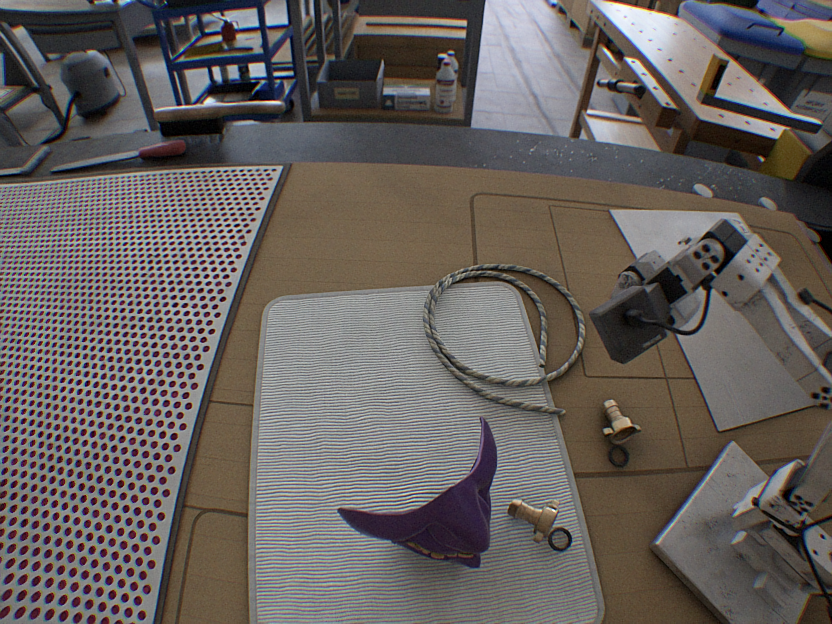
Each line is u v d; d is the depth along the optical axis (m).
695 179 0.842
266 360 0.525
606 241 0.681
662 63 1.276
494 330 0.565
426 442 0.474
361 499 0.434
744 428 0.492
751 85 1.293
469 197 0.726
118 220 0.667
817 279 0.669
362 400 0.500
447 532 0.332
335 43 2.460
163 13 1.654
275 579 0.379
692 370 0.541
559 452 0.471
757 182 0.871
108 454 0.435
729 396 0.517
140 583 0.357
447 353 0.534
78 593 0.342
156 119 0.790
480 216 0.699
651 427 0.494
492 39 3.457
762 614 0.345
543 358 0.534
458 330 0.563
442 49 2.509
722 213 0.751
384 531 0.334
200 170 0.749
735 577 0.369
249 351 0.535
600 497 0.444
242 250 0.630
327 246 0.646
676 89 1.142
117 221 0.668
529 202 0.727
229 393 0.500
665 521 0.426
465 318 0.574
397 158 0.809
